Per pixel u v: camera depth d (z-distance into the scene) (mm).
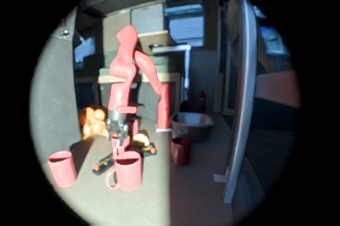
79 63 2225
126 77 491
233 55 1270
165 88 832
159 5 1438
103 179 400
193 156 560
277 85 156
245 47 239
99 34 1829
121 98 484
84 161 494
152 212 290
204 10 1313
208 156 557
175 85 1005
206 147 643
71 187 343
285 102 136
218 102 1554
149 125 1001
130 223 255
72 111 515
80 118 666
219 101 1549
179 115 932
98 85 1327
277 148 588
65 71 465
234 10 839
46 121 403
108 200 317
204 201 322
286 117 822
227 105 1529
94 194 332
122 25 1676
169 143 689
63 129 476
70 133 508
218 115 1362
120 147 504
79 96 1435
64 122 479
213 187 373
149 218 272
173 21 2243
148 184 390
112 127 519
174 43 1003
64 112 478
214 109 1556
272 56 1255
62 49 436
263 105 868
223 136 784
